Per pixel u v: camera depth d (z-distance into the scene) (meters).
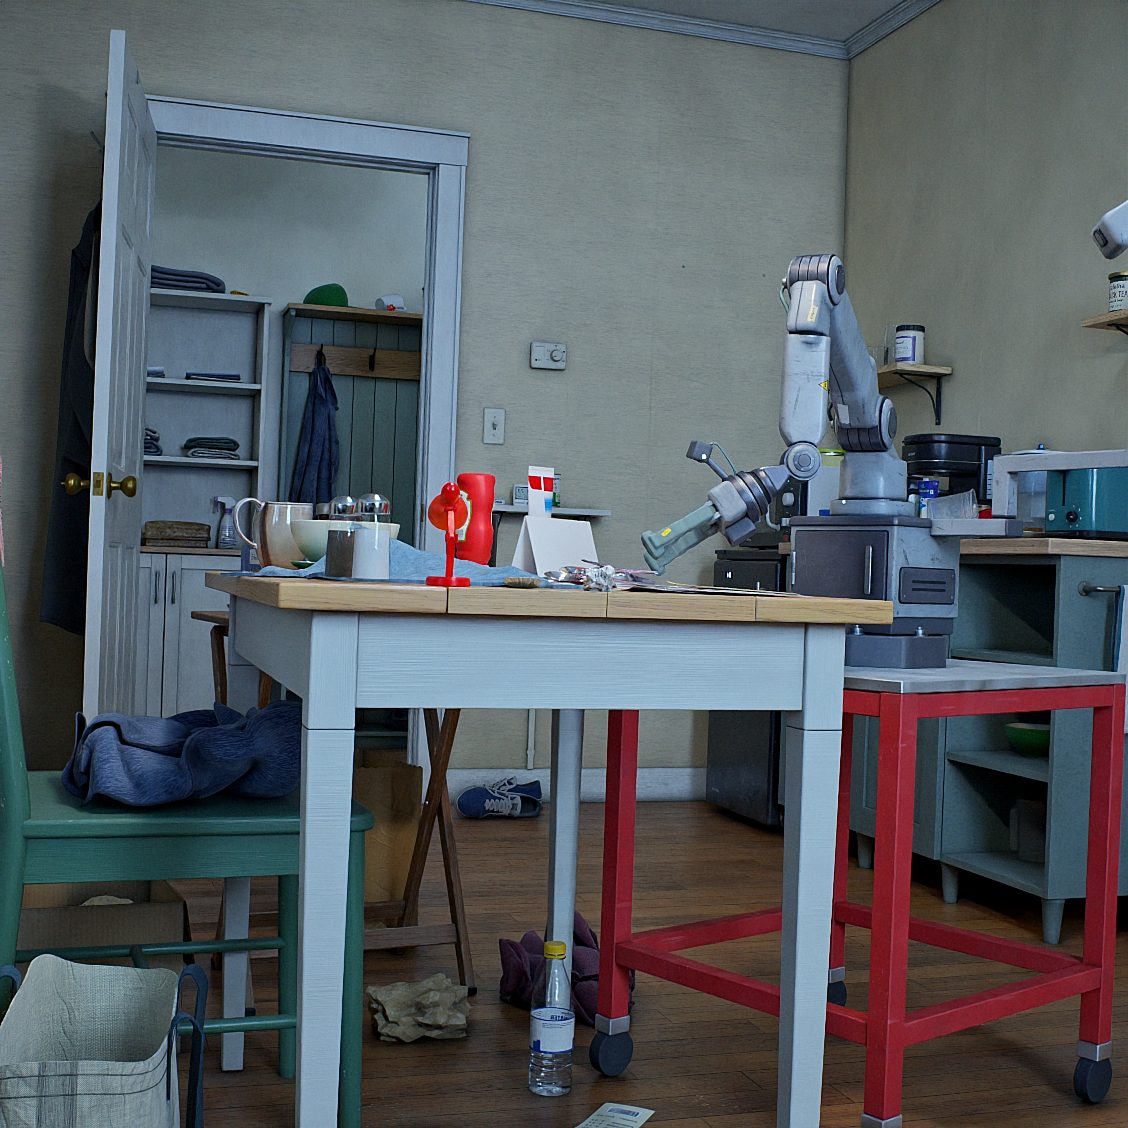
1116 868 2.164
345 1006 1.798
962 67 4.480
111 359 3.588
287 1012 2.159
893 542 2.084
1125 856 3.173
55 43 4.383
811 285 1.894
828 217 5.163
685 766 5.021
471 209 4.776
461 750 4.785
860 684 1.870
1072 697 2.076
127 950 2.073
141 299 4.235
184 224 6.168
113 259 3.568
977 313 4.369
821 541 2.179
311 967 1.369
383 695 1.391
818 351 1.887
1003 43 4.274
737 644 1.500
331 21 4.633
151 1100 1.339
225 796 1.893
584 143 4.890
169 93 4.485
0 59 4.336
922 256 4.675
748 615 1.458
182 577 5.835
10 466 4.360
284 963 2.158
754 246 5.079
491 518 2.152
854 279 5.099
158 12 4.473
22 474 4.370
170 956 2.225
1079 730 3.133
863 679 1.867
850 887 3.666
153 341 6.108
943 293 4.551
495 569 1.574
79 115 4.407
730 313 5.054
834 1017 1.888
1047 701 2.035
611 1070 2.217
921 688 1.846
